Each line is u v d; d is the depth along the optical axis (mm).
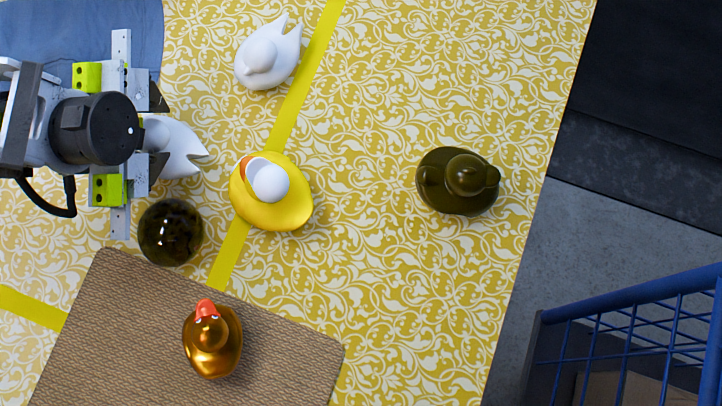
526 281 1928
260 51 1049
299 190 1030
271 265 1042
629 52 2101
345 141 1091
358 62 1124
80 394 991
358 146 1089
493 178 1002
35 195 836
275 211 1020
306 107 1104
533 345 1711
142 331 1013
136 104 964
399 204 1066
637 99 2064
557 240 1957
